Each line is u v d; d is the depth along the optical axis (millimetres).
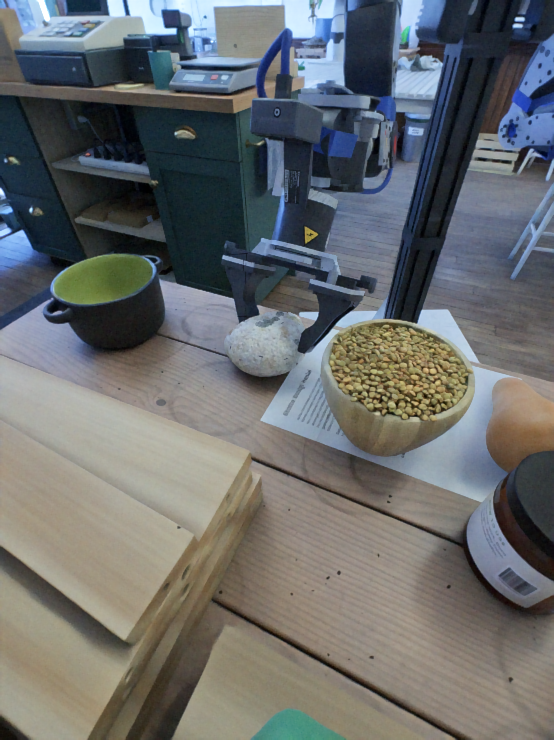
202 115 1211
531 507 202
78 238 1931
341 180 398
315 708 159
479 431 346
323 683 165
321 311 352
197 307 498
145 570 190
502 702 211
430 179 602
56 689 169
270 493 304
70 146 1738
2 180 1859
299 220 334
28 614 190
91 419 282
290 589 254
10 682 171
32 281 2111
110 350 436
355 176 400
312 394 382
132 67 1352
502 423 292
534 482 213
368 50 451
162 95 1194
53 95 1367
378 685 217
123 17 1341
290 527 284
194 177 1385
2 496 220
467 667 223
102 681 171
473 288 2008
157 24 4198
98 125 1836
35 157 1653
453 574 259
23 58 1334
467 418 357
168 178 1437
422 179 626
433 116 580
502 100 3387
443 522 285
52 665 175
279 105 261
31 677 172
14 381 312
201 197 1430
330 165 327
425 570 261
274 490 306
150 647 195
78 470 232
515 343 1674
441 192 617
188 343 445
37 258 2310
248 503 270
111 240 2111
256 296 1707
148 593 183
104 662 176
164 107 1217
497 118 3483
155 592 183
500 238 2442
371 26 440
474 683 217
